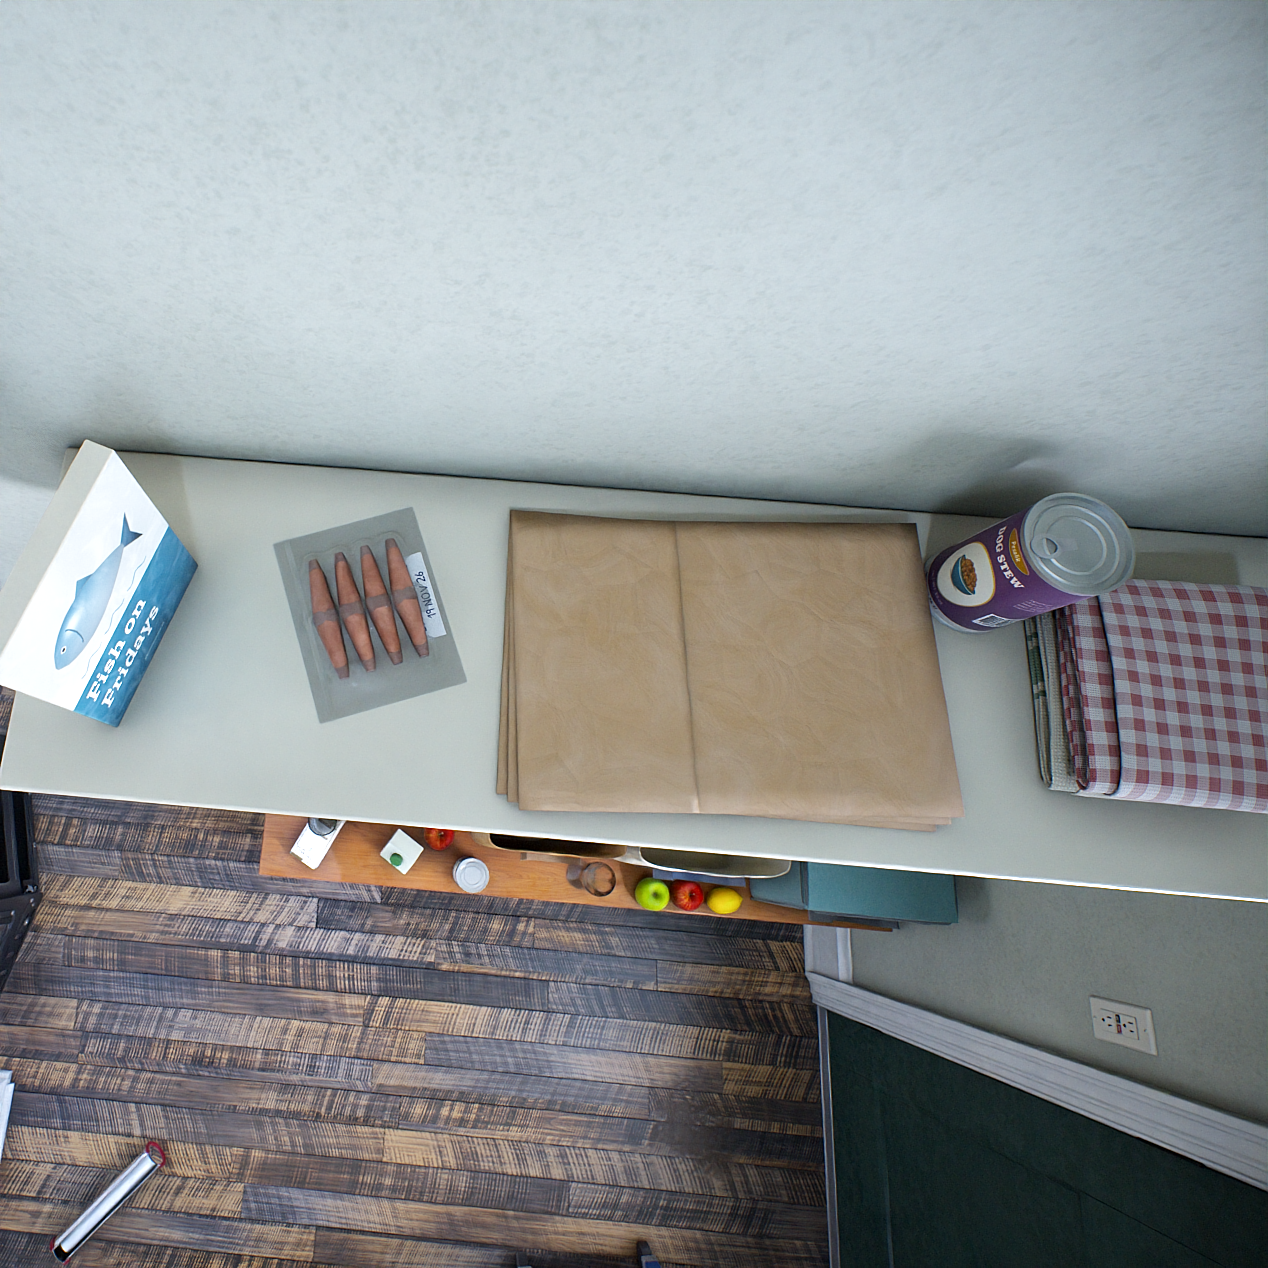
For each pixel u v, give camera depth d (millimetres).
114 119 362
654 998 2256
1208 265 390
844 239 394
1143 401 502
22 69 341
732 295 440
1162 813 611
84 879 2349
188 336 523
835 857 604
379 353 523
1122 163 340
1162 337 443
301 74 332
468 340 501
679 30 301
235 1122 2183
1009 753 623
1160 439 541
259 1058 2224
